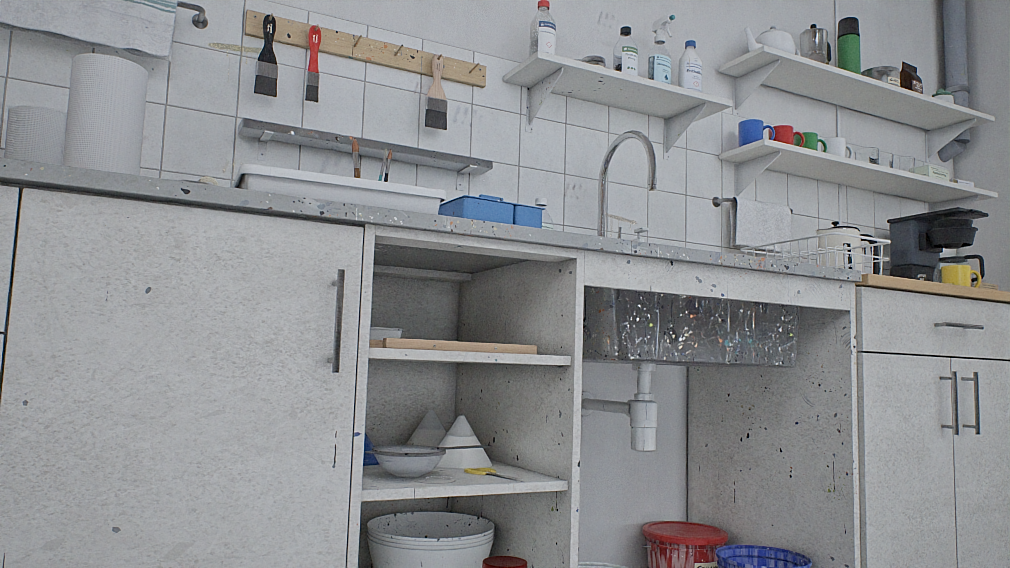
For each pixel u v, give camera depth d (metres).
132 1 1.613
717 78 2.517
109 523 1.073
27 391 1.040
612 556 2.170
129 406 1.097
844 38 2.667
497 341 1.762
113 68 1.261
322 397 1.228
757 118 2.589
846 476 1.813
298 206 1.215
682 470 2.313
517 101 2.141
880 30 2.944
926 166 2.788
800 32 2.727
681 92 2.166
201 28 1.753
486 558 1.480
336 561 1.216
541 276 1.600
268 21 1.778
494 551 1.693
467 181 2.046
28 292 1.050
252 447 1.171
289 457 1.196
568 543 1.427
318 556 1.204
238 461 1.160
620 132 2.303
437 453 1.404
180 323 1.138
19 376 1.037
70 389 1.064
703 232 2.426
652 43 2.398
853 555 1.779
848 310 1.844
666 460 2.288
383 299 1.884
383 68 1.960
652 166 1.956
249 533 1.159
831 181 2.695
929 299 2.019
